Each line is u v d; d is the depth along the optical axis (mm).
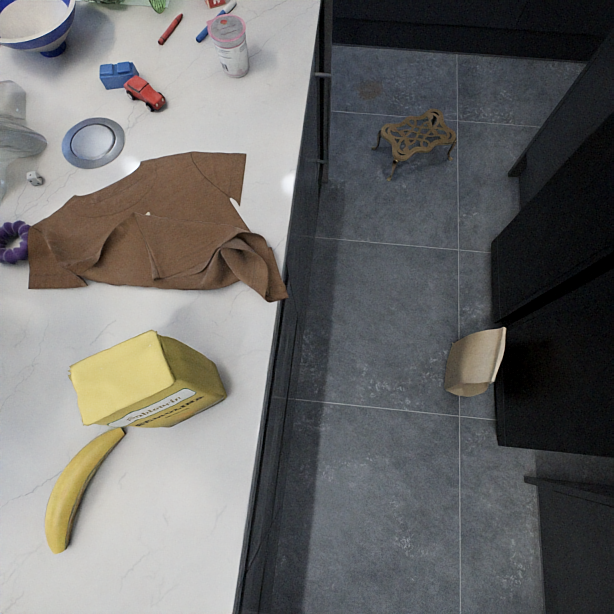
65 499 411
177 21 660
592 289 873
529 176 1469
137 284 508
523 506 1271
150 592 411
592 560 946
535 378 1075
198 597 409
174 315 506
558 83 1817
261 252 518
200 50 647
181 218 547
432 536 1246
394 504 1276
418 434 1342
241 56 594
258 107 609
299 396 1385
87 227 543
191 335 497
